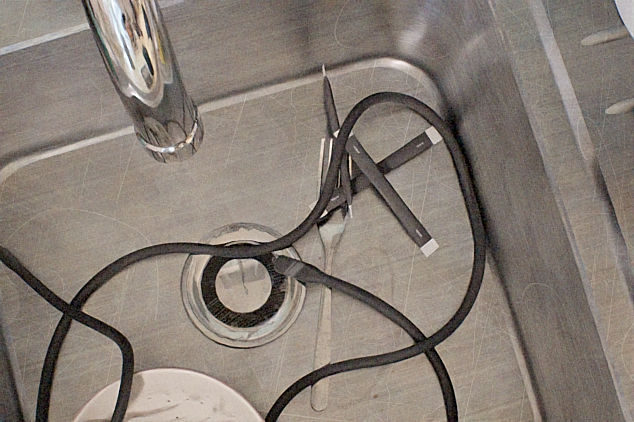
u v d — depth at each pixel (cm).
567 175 63.7
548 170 64.0
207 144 82.0
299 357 78.9
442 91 82.1
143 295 79.8
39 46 66.2
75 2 66.0
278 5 70.5
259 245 79.7
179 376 72.8
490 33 67.5
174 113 37.9
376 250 80.4
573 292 64.8
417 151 81.3
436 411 78.1
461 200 81.1
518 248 73.7
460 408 78.1
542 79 64.9
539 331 73.8
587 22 66.3
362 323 79.3
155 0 33.7
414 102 81.2
